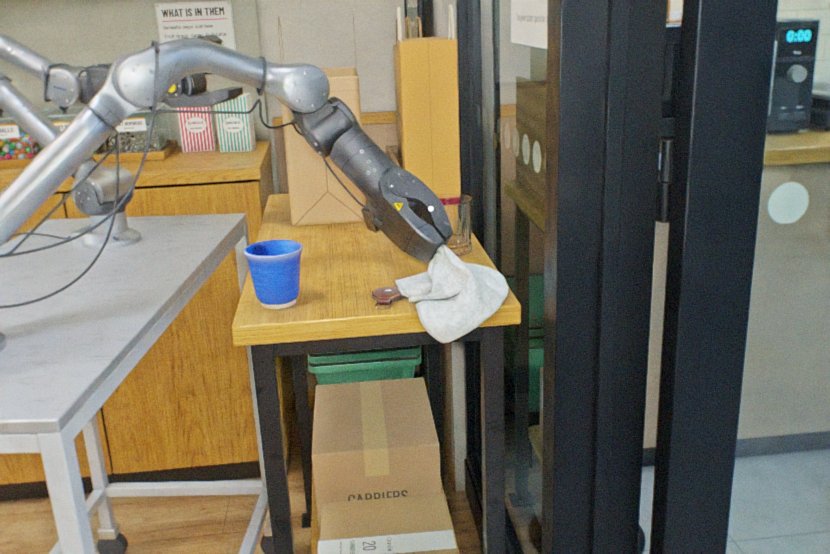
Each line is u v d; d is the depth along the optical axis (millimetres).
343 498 1683
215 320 2100
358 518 1575
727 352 1001
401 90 1412
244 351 2135
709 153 918
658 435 1069
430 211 1145
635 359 1055
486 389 1196
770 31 884
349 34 2338
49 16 2218
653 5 918
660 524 1086
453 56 1381
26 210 1036
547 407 1103
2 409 901
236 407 2182
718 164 924
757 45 887
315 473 1659
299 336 1118
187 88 1386
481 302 1113
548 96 985
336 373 2152
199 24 2262
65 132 1040
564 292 1015
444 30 1836
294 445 2483
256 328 1107
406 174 1158
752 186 937
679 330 983
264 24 2305
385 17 2334
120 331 1109
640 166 975
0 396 932
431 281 1225
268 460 1194
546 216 1035
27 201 1031
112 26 2243
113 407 2144
